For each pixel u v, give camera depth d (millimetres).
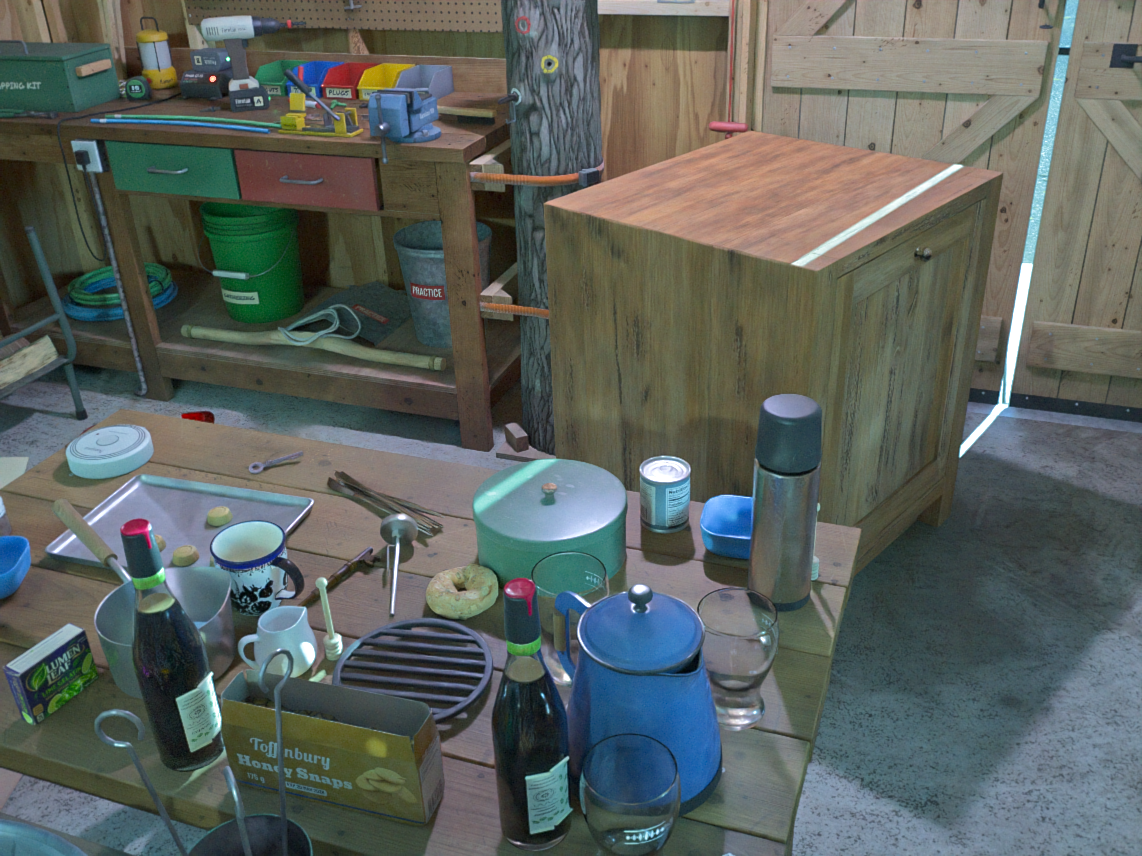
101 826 2026
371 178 2893
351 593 1388
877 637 2421
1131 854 1895
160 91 3529
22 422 3476
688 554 1438
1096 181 2970
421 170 2852
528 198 2818
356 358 3339
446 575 1375
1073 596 2524
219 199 3120
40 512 1584
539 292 2926
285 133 2955
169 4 3699
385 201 2933
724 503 1481
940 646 2388
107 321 3669
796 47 3061
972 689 2266
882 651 2380
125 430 1725
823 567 1403
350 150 2864
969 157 3054
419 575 1422
